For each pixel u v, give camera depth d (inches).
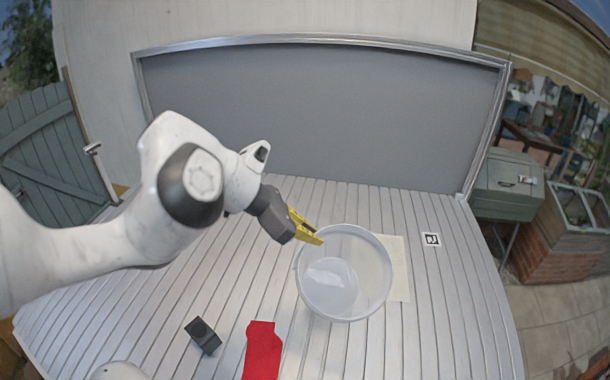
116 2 37.73
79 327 21.17
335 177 48.88
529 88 137.79
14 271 3.24
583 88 39.81
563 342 33.90
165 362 20.33
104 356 19.11
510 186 43.04
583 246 41.65
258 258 33.36
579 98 141.23
